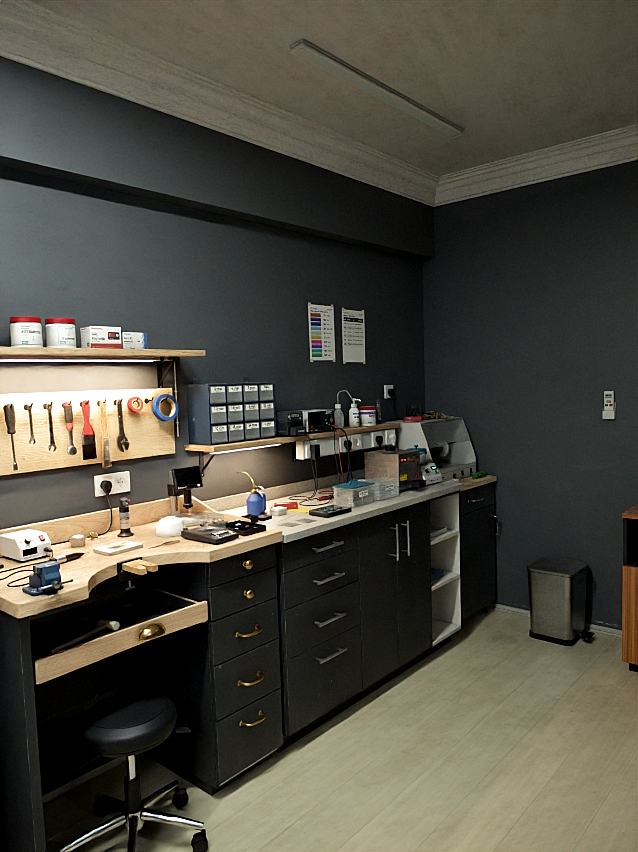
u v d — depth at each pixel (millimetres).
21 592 1773
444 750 2536
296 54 2373
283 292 3252
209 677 2237
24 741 1740
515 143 3436
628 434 3469
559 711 2799
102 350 2281
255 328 3112
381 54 2447
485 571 3901
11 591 1785
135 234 2599
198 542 2278
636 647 3074
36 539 2128
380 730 2698
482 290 3965
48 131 2221
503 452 3953
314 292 3430
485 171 3796
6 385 2226
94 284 2468
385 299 3924
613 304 3470
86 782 2401
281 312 3244
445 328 4153
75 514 2430
